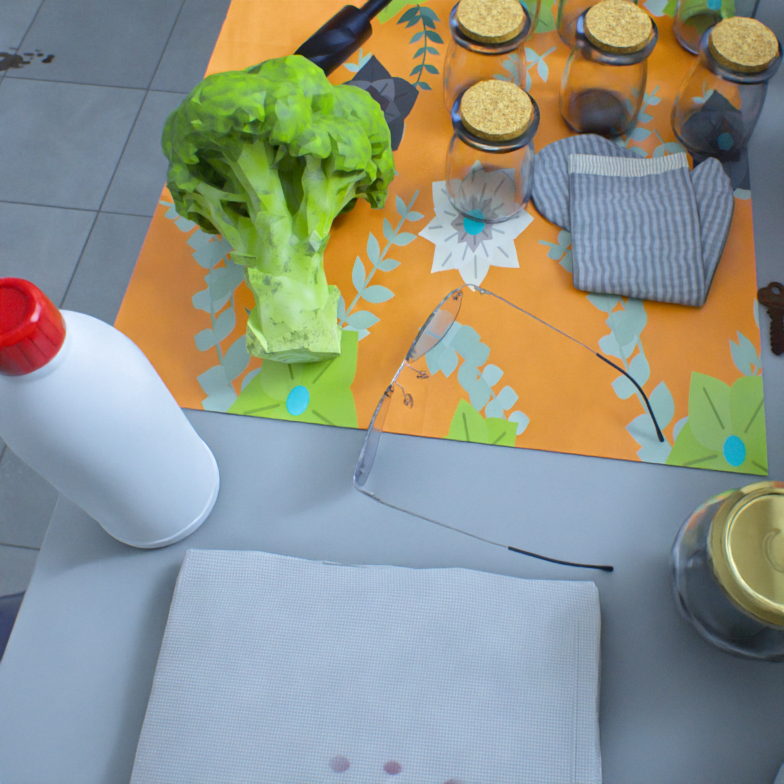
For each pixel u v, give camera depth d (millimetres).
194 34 1944
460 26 556
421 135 617
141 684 437
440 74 647
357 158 471
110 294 1603
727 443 502
